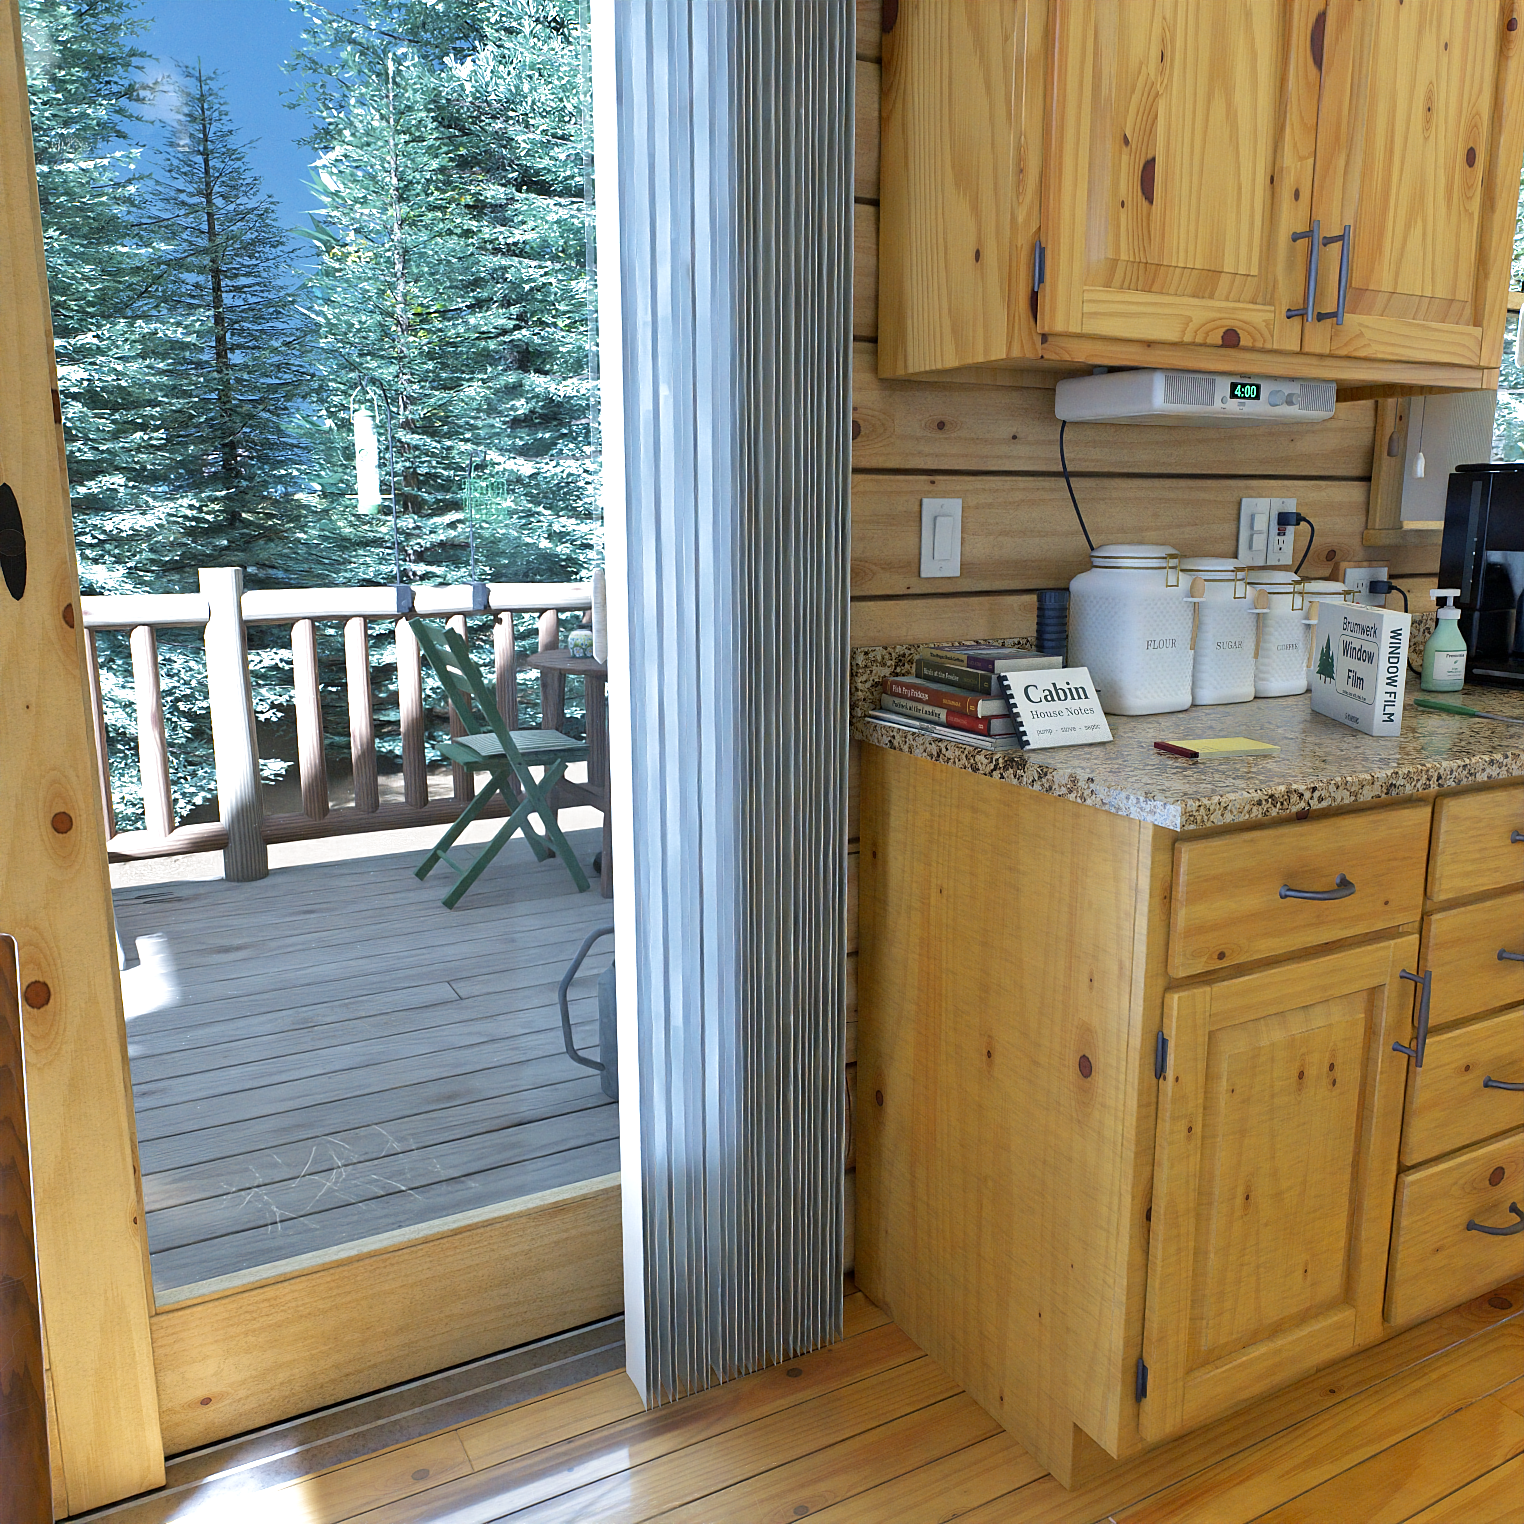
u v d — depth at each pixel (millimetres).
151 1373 1571
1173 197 1572
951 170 1592
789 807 1684
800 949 1715
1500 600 2169
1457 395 2202
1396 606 2407
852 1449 1677
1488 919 1663
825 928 1753
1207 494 2136
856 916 1921
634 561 1550
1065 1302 1573
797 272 1567
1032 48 1461
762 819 1653
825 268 1564
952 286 1612
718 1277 1750
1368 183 1729
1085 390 1816
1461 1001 1665
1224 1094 1472
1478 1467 1643
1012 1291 1667
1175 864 1383
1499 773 1561
